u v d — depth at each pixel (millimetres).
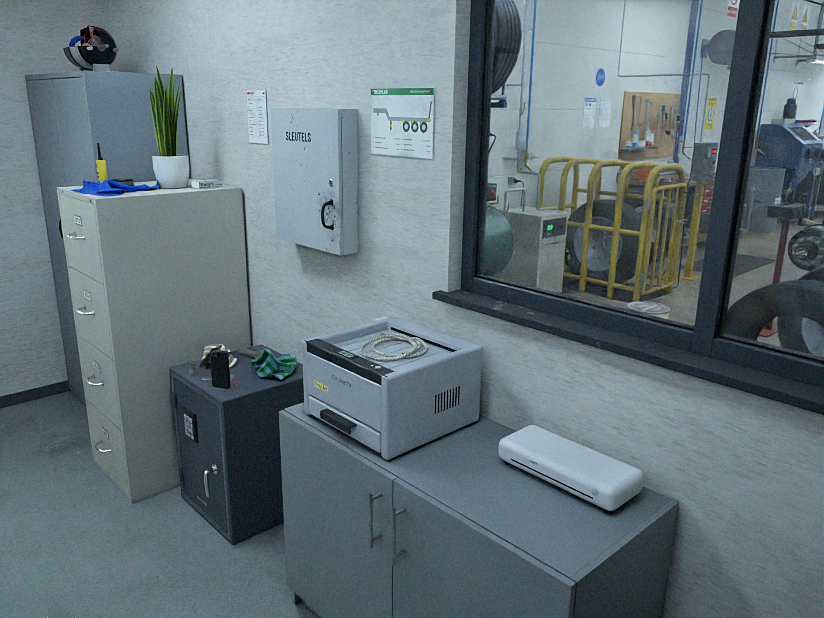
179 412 2824
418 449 1918
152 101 2821
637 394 1722
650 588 1673
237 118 2912
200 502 2838
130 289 2731
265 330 3077
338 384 1944
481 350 2013
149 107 3118
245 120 2867
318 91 2460
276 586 2449
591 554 1476
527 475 1789
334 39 2340
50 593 2401
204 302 2967
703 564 1675
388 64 2166
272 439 2687
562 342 1865
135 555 2608
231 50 2846
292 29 2506
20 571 2511
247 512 2682
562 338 1863
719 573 1647
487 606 1581
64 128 3222
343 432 1990
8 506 2912
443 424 1967
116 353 2749
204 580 2476
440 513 1645
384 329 2237
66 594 2397
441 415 1952
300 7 2446
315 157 2399
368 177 2343
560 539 1526
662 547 1668
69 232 2876
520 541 1517
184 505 2935
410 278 2280
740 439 1547
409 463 1842
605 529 1564
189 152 3303
